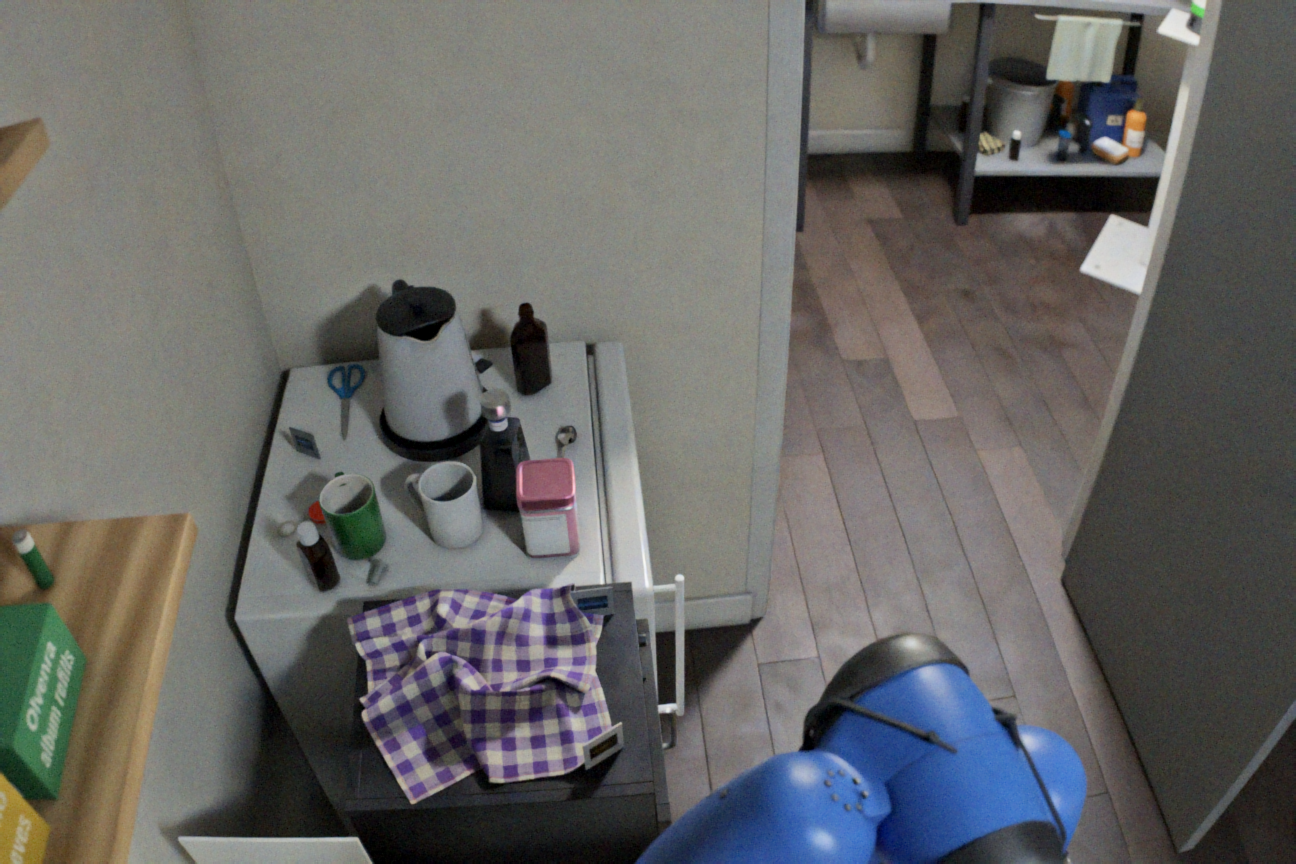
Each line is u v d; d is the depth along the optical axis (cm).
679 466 206.4
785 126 158.6
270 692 159.4
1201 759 178.6
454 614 128.4
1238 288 156.9
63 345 99.4
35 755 53.7
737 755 215.2
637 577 141.9
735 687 227.7
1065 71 310.6
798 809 57.9
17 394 89.0
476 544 146.8
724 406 196.9
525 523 139.5
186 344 136.5
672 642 237.5
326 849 104.7
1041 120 352.8
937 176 387.7
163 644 65.3
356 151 155.5
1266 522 155.4
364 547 143.6
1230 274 158.7
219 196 152.1
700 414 197.8
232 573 148.3
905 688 64.0
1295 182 135.7
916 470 273.4
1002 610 238.3
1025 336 313.4
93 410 106.2
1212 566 174.0
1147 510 198.1
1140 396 196.8
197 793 123.3
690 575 228.8
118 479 111.6
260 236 163.9
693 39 147.7
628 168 161.9
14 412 88.3
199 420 140.0
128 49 115.6
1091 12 362.5
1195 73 164.1
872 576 248.4
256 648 142.9
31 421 91.6
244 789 140.9
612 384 171.1
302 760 171.4
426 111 152.2
